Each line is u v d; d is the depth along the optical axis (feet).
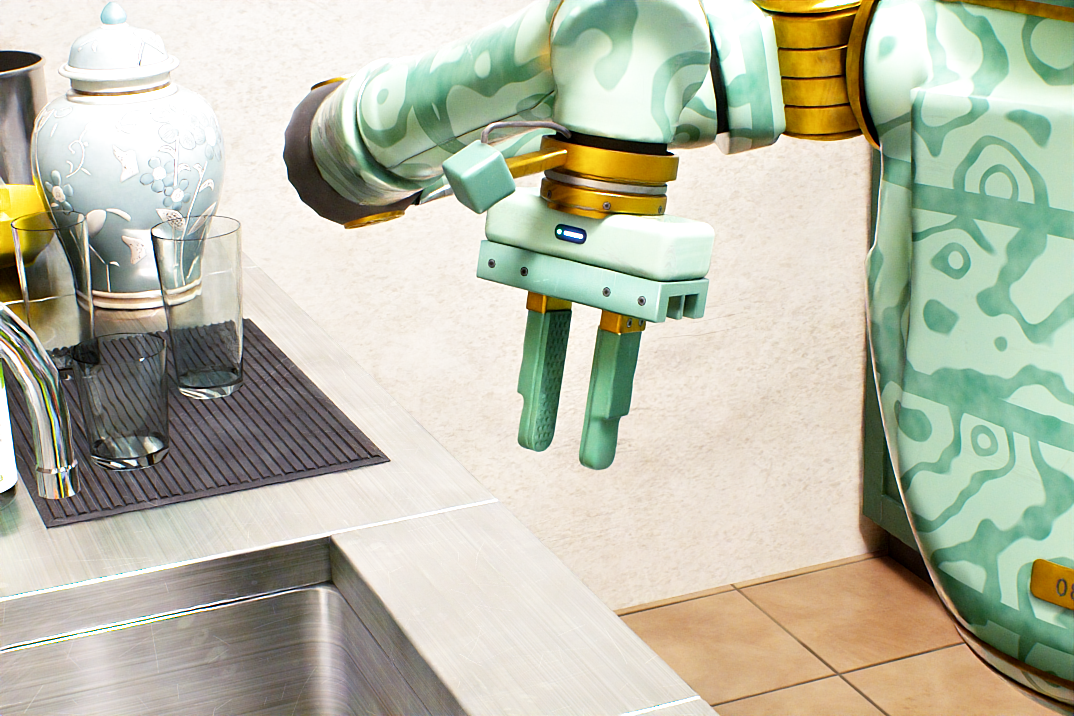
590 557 10.541
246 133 9.044
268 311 6.417
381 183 3.581
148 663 4.656
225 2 8.815
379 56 9.182
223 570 4.657
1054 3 3.509
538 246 3.150
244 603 4.706
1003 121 3.560
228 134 9.012
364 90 3.520
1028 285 3.625
